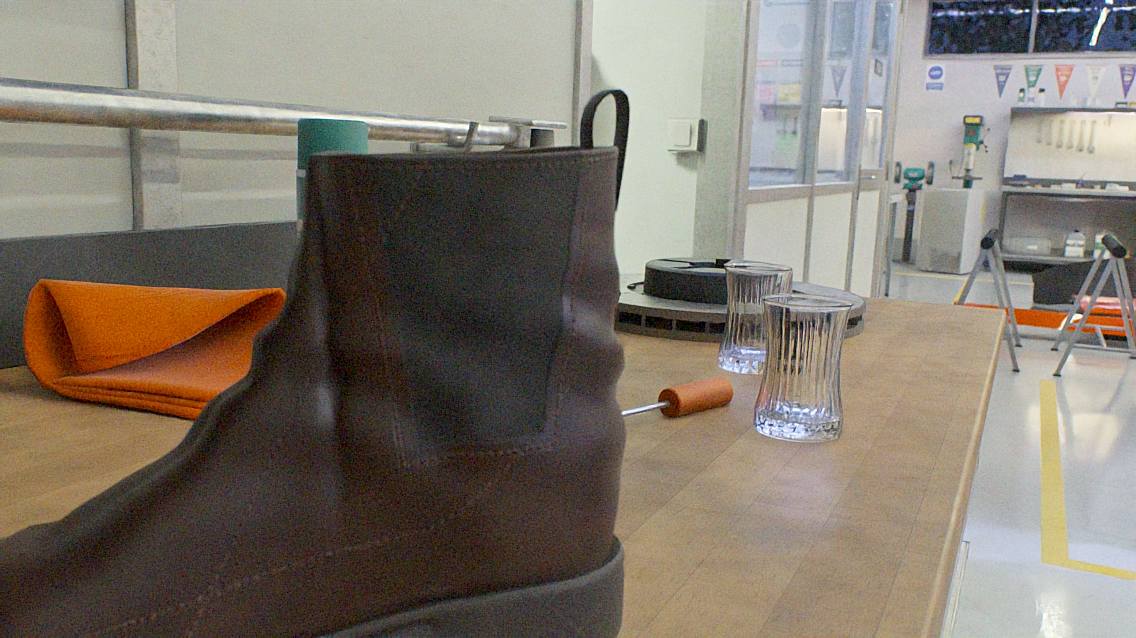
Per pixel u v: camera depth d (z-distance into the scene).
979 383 0.819
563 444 0.320
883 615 0.391
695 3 2.571
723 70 2.486
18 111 0.681
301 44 1.043
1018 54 10.631
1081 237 9.976
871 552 0.454
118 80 0.843
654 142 2.674
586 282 0.317
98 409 0.646
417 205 0.288
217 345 0.740
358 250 0.291
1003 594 2.492
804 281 3.512
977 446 0.694
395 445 0.300
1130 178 10.136
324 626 0.306
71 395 0.657
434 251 0.292
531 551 0.324
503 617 0.319
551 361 0.315
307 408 0.298
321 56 1.074
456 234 0.293
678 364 0.852
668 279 1.054
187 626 0.284
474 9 1.346
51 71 0.786
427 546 0.311
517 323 0.304
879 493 0.536
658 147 2.671
